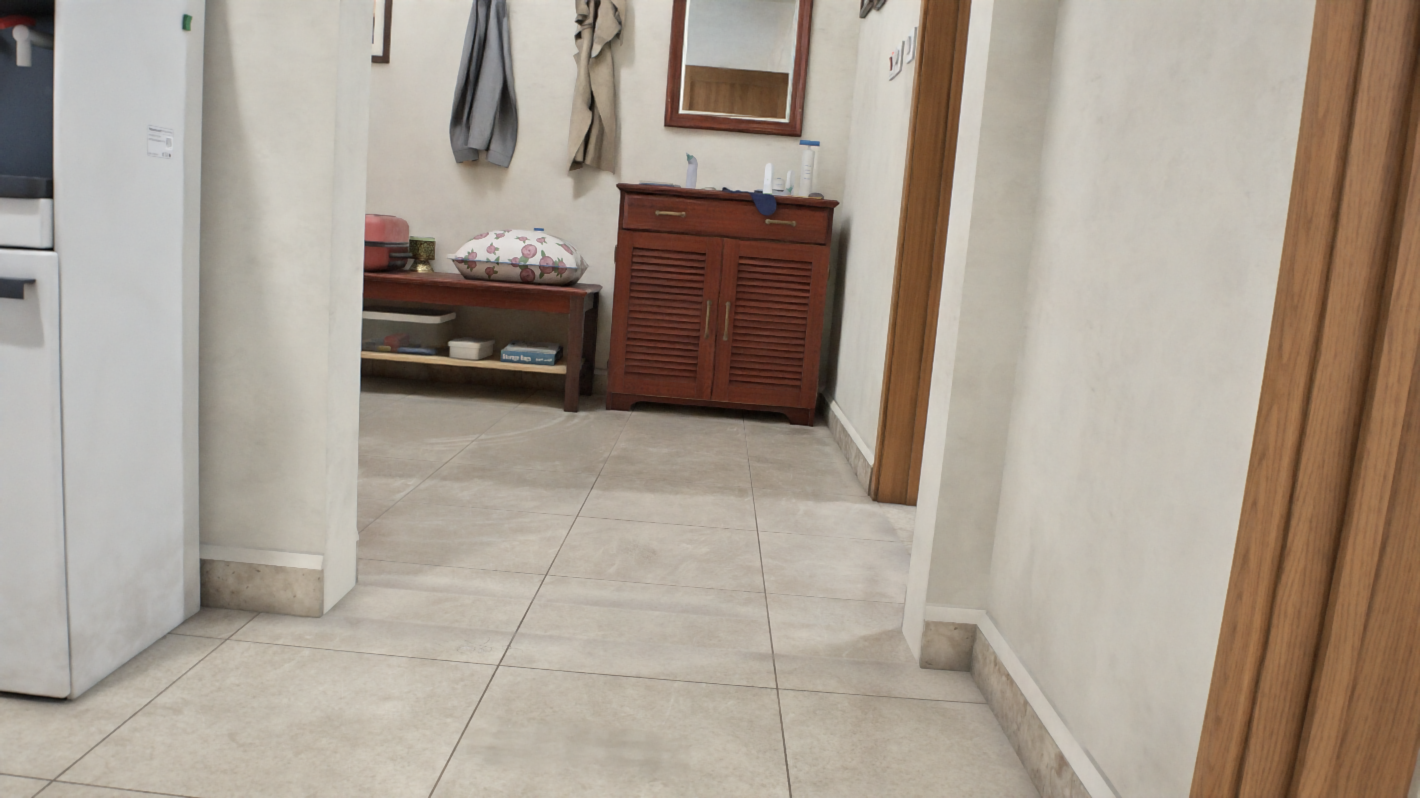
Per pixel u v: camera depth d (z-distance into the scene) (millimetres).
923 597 1665
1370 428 775
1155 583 1037
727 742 1351
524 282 3758
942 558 1635
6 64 1271
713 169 4088
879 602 1952
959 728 1442
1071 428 1322
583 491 2617
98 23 1230
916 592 1721
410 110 4069
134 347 1383
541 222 4131
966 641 1639
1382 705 823
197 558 1611
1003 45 1512
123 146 1313
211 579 1642
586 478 2758
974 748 1385
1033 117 1527
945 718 1472
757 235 3733
